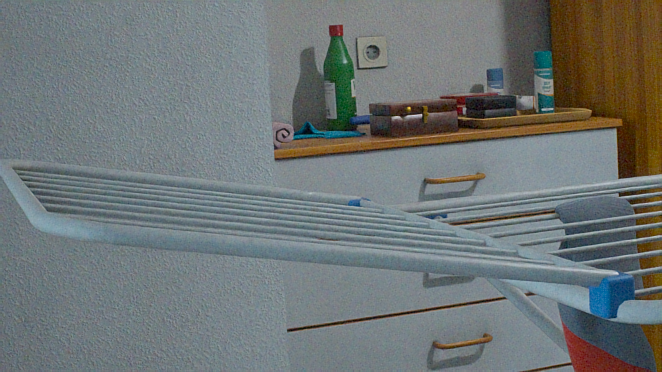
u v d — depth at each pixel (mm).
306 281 2472
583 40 2944
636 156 2773
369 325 2532
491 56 3063
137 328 1940
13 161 1042
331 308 2498
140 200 866
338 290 2499
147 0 1889
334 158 2465
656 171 2699
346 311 2510
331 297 2495
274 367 2030
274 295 2016
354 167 2482
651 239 960
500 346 2648
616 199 1128
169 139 1926
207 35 1929
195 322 1973
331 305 2497
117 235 623
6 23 1816
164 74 1912
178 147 1933
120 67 1886
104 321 1920
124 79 1890
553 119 2670
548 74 2771
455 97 2864
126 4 1878
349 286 2506
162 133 1921
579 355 1161
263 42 1963
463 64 3037
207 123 1945
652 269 835
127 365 1940
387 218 1053
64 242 1884
